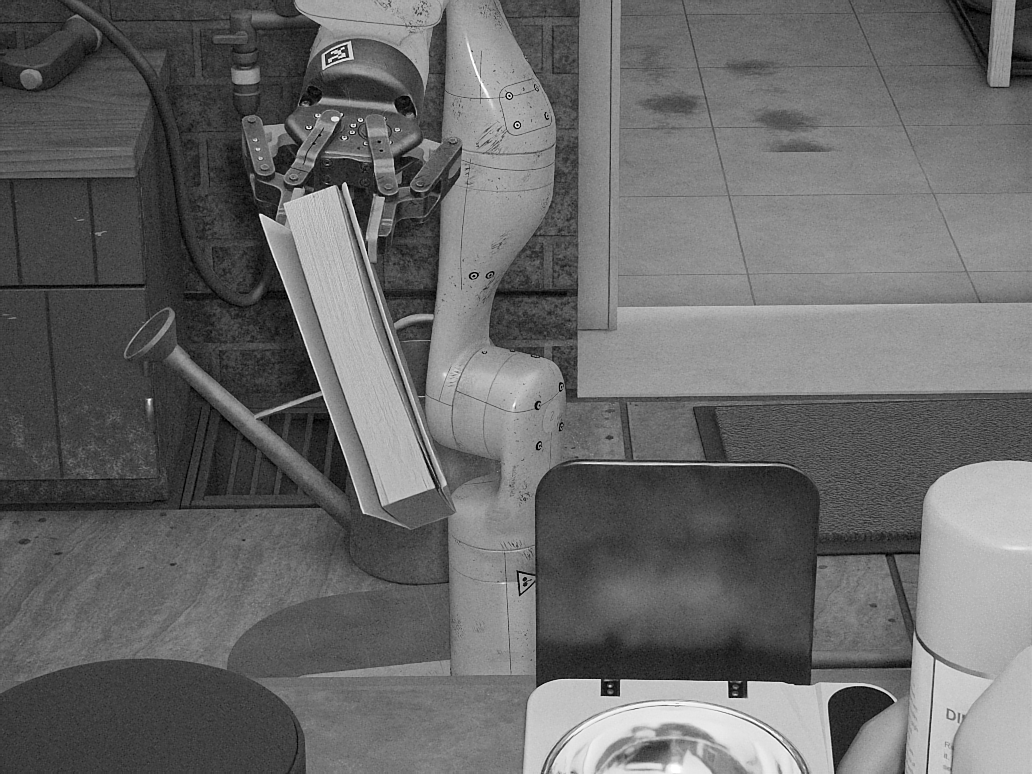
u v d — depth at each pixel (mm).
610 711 1663
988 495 923
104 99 3244
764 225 4212
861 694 1678
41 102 3235
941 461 3421
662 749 1677
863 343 3798
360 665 2421
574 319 3603
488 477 2283
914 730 961
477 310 2203
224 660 3015
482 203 2128
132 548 3257
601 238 3782
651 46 5048
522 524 2224
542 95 2133
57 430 3256
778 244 4140
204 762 1594
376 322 1476
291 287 1482
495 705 1854
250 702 1663
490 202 2126
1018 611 911
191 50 3438
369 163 1595
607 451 3490
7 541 3275
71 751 1600
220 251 3555
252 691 1679
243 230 3543
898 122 4649
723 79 4868
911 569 3198
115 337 3205
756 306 3921
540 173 2133
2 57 3288
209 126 3481
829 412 3555
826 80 4859
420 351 3224
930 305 3920
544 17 3429
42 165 3095
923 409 3561
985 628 917
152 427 3249
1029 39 4935
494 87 2102
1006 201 4301
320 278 1469
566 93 3469
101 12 3418
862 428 3510
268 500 3365
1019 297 3945
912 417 3539
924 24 5163
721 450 3478
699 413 3580
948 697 937
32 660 3018
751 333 3832
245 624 3088
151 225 3234
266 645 2454
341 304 1465
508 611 2260
